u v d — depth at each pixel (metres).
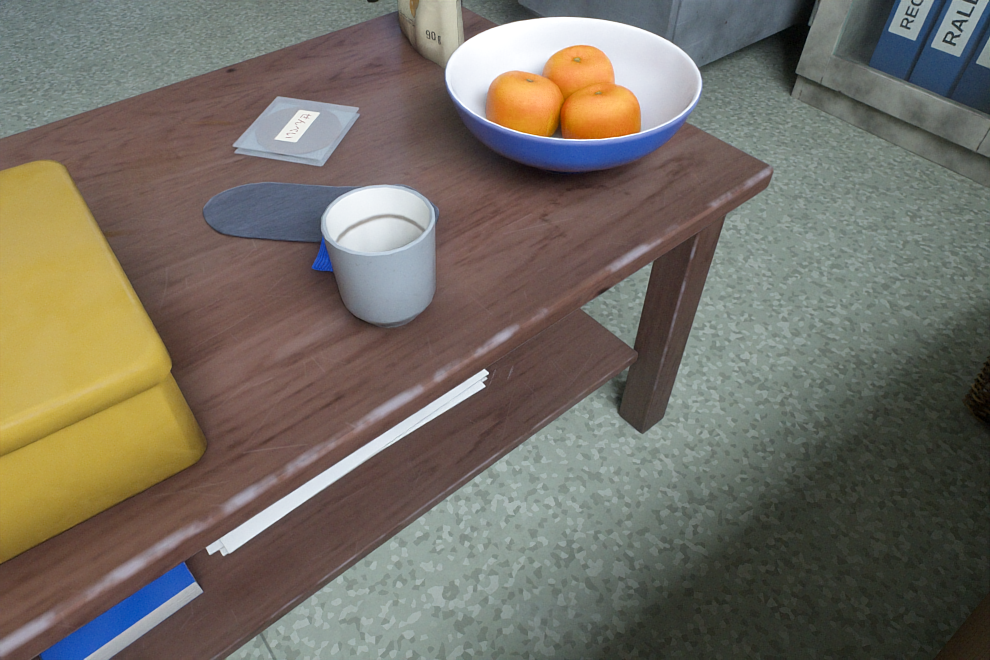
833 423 0.841
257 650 0.665
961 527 0.750
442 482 0.646
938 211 1.120
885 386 0.880
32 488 0.327
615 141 0.479
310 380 0.426
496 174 0.573
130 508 0.368
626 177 0.570
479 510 0.763
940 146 1.190
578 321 0.786
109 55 1.485
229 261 0.500
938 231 1.086
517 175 0.572
